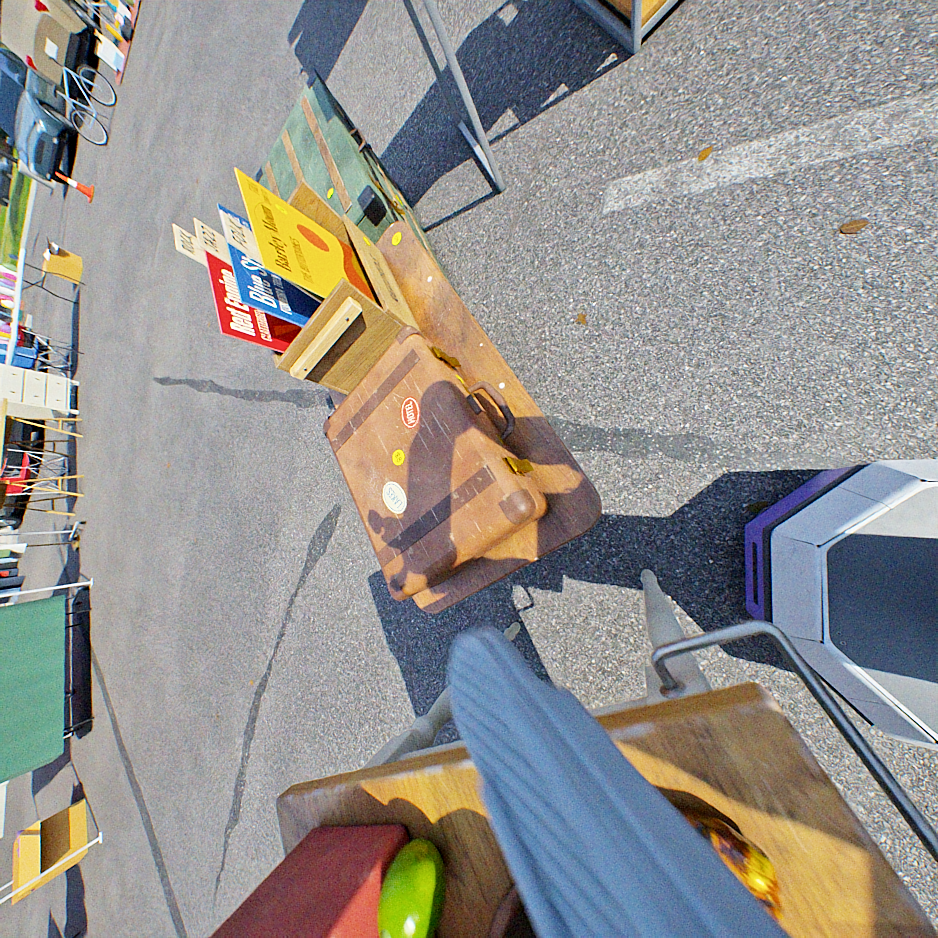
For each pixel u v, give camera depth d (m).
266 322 0.628
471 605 1.101
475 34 1.293
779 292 0.735
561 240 1.029
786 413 0.713
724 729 0.177
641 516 0.849
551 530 0.531
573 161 1.027
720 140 0.819
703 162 0.835
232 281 0.620
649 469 0.847
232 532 2.086
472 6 1.313
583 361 0.962
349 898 0.230
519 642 1.000
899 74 0.661
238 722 1.863
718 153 0.819
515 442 0.579
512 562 0.564
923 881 0.570
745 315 0.765
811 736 0.656
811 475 0.685
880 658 0.460
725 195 0.805
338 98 1.805
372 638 1.340
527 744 0.054
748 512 0.735
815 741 0.652
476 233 1.213
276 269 0.489
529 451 0.563
